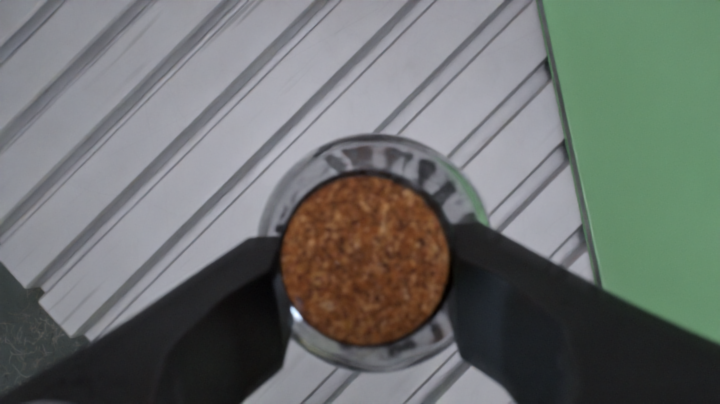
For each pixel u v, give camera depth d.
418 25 0.288
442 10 0.288
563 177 0.278
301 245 0.112
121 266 0.287
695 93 0.268
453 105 0.284
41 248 0.290
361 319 0.110
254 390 0.118
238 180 0.298
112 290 0.287
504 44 0.285
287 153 0.287
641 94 0.269
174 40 0.294
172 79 0.293
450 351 0.276
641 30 0.271
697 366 0.076
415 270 0.110
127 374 0.084
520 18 0.285
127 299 0.298
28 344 1.105
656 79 0.269
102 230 0.301
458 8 0.287
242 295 0.112
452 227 0.133
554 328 0.090
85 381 0.083
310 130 0.287
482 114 0.283
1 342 1.108
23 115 0.299
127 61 0.295
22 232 0.291
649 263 0.264
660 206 0.265
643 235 0.265
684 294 0.262
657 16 0.271
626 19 0.272
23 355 1.104
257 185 0.286
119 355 0.089
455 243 0.123
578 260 0.275
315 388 0.278
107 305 0.289
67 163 0.298
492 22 0.298
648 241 0.264
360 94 0.287
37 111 0.306
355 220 0.111
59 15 0.298
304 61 0.290
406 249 0.110
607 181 0.267
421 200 0.111
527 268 0.109
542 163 0.281
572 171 0.277
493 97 0.283
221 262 0.123
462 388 0.274
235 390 0.112
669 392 0.071
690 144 0.266
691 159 0.266
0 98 0.297
